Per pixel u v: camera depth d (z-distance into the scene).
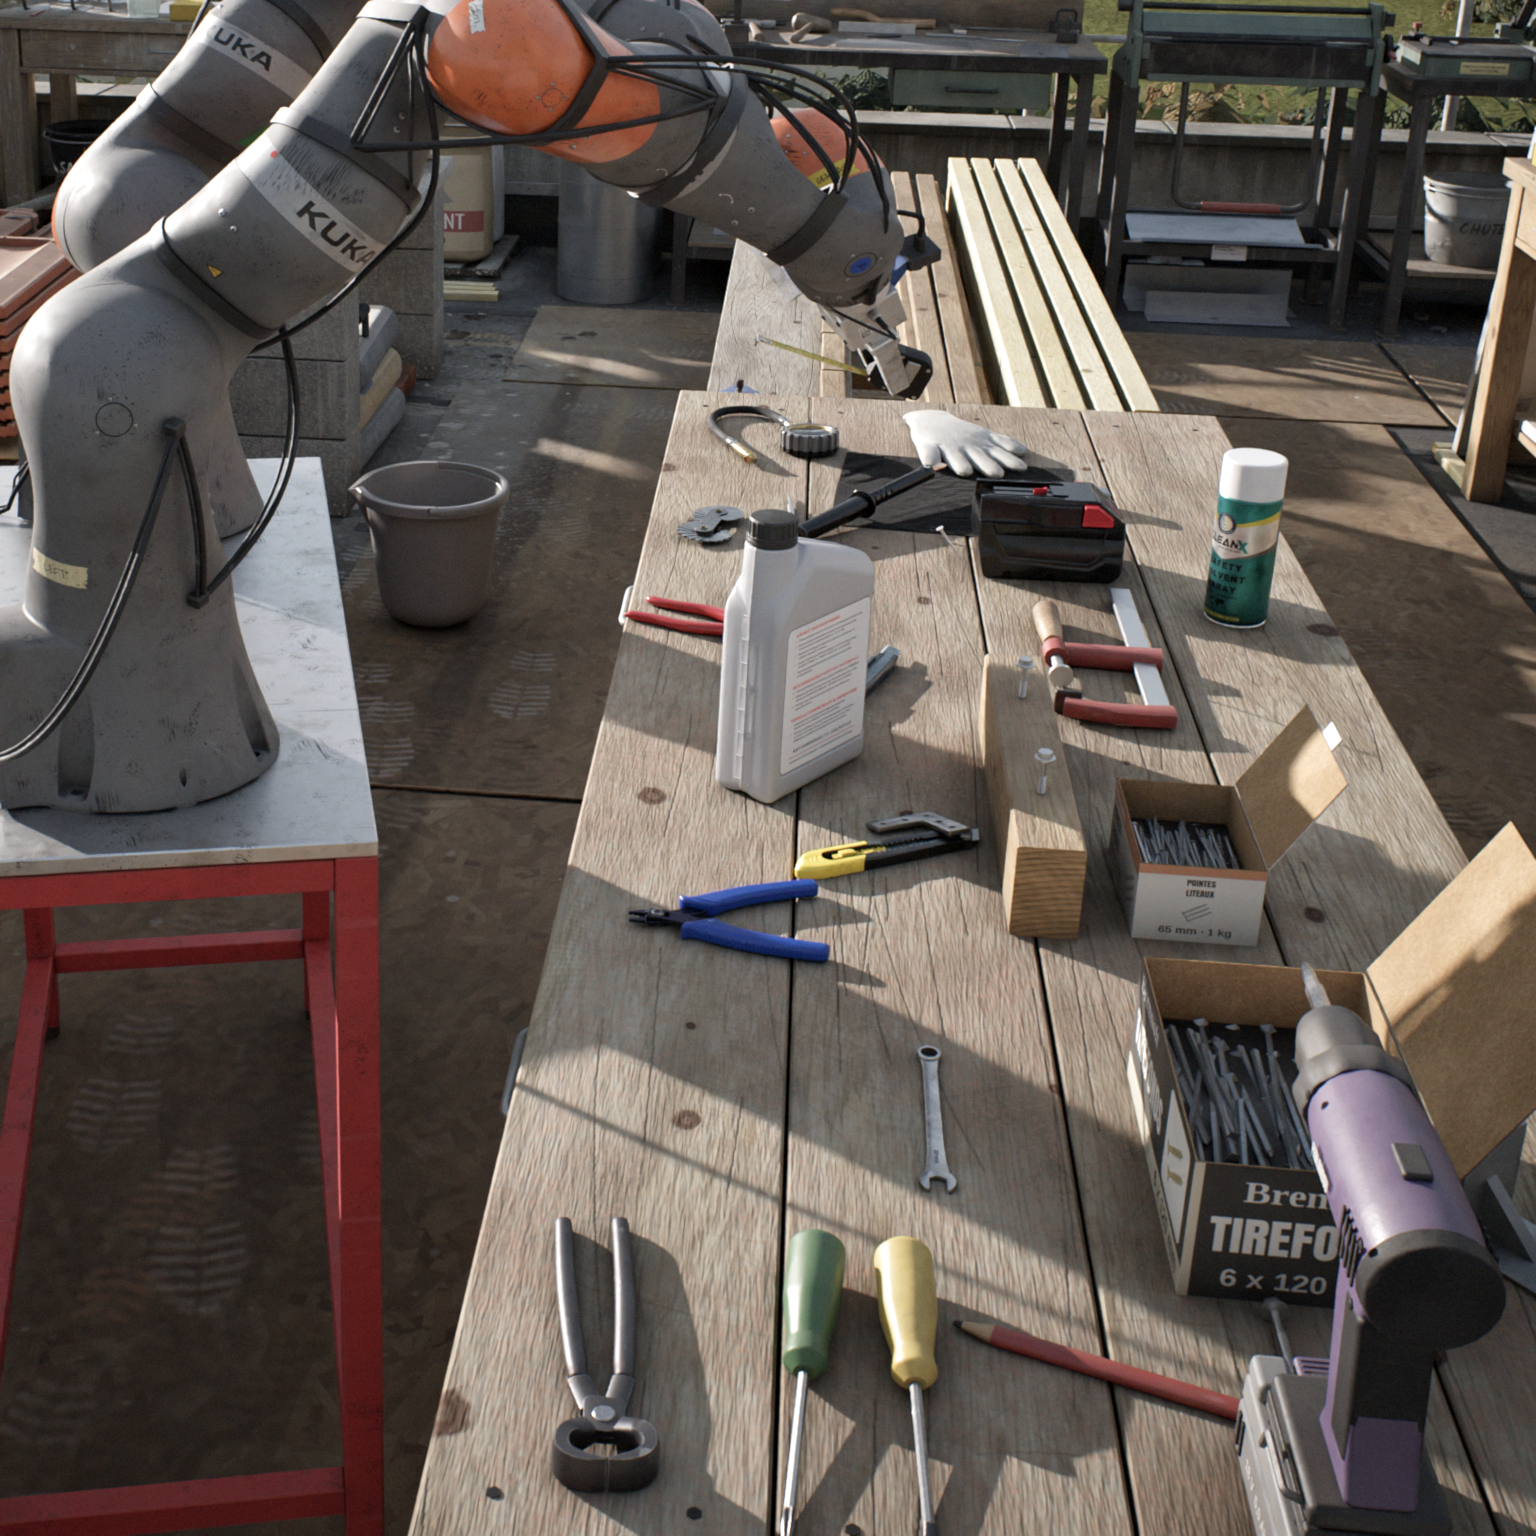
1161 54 6.288
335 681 2.031
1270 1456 1.034
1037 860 1.596
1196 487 2.616
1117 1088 1.435
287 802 1.798
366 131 1.675
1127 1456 1.127
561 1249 1.256
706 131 1.792
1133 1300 1.239
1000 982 1.556
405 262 5.756
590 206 6.595
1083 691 2.041
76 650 1.764
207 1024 2.890
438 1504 1.087
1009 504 2.299
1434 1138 1.015
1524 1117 1.180
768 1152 1.364
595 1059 1.457
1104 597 2.270
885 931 1.621
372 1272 1.880
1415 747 3.762
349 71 1.717
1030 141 7.128
